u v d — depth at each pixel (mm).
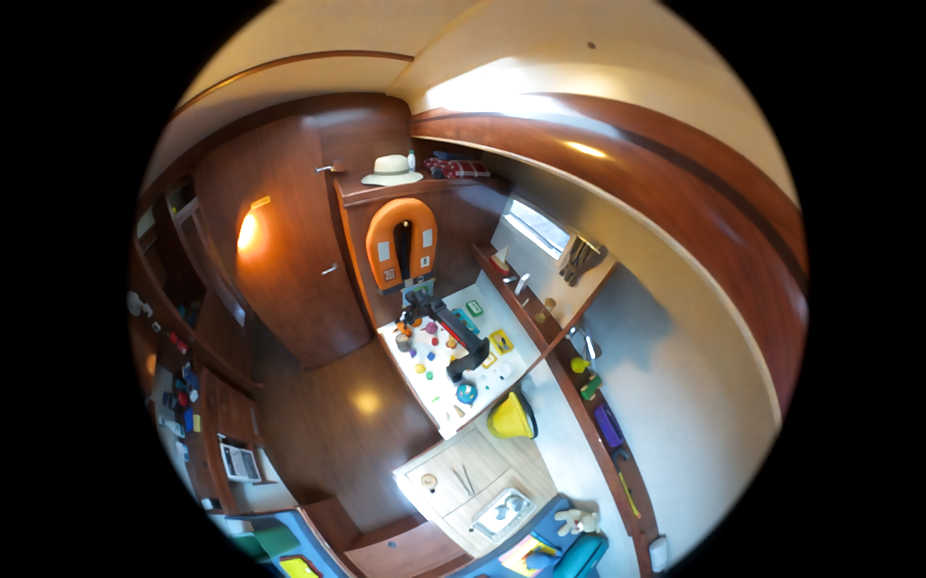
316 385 1329
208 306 672
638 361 519
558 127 188
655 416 394
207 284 696
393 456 1094
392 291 896
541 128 213
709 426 174
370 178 760
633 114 99
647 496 236
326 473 809
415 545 409
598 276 708
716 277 77
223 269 1018
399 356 1016
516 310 899
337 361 1558
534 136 232
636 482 310
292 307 984
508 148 303
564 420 794
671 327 422
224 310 936
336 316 1310
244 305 1392
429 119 558
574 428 731
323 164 716
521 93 222
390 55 202
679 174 85
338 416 1204
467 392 855
